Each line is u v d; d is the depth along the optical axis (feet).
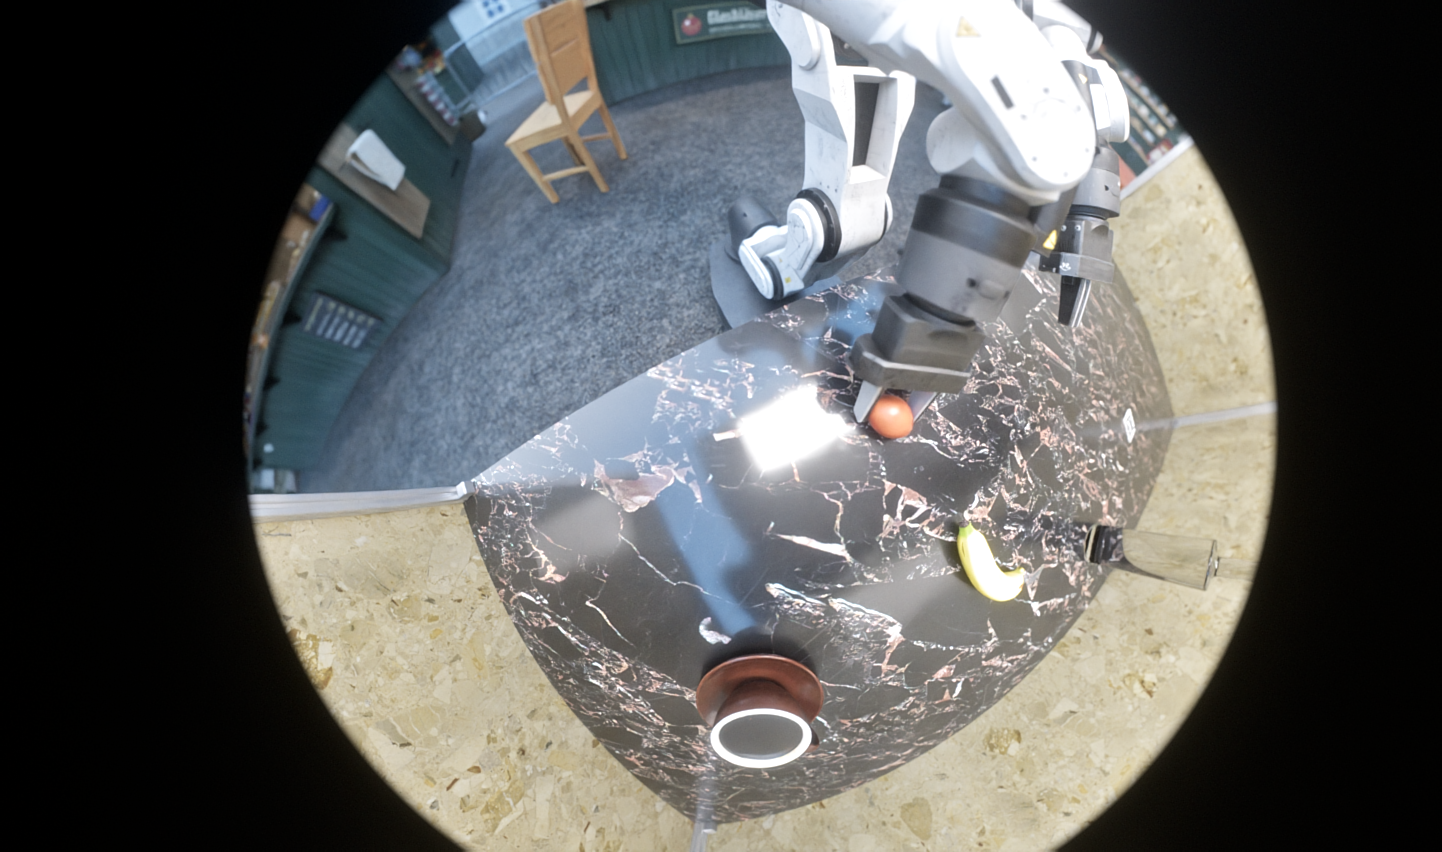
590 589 0.840
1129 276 1.140
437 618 0.493
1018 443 0.953
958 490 0.922
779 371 0.955
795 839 0.505
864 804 0.607
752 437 0.925
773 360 0.959
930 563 0.886
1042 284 1.076
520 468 0.883
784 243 2.532
